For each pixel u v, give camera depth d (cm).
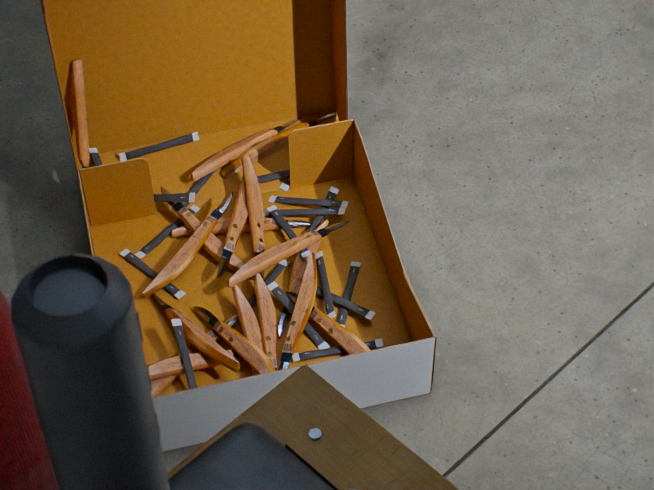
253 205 170.8
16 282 168.8
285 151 180.6
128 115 176.6
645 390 156.0
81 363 37.1
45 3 163.7
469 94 192.4
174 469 83.1
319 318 160.4
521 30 202.4
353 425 85.2
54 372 37.4
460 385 156.8
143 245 171.2
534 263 169.9
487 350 160.3
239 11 171.1
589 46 199.6
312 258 163.9
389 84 194.2
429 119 188.8
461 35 201.7
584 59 197.5
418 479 82.4
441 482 82.2
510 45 200.0
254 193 171.7
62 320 36.5
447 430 152.5
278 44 175.6
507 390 156.2
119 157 178.2
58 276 38.0
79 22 166.4
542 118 188.7
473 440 151.5
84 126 171.9
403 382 153.0
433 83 194.2
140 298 165.4
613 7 206.0
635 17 204.2
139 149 178.4
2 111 191.2
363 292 165.9
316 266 164.0
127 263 169.2
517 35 201.6
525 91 192.7
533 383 156.9
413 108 190.5
